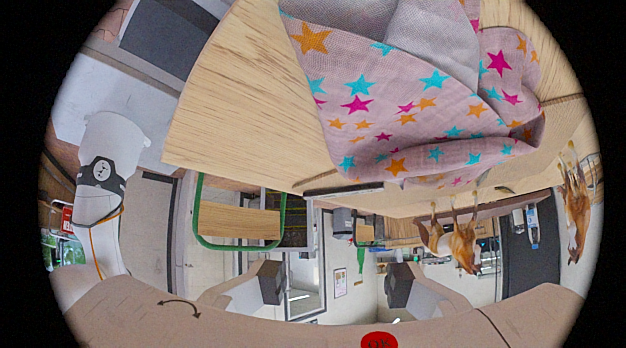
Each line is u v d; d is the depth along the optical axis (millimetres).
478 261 248
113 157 219
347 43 60
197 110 109
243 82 94
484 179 231
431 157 127
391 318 4763
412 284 75
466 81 73
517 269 1010
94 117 180
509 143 100
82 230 157
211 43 64
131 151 265
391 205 414
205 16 322
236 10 51
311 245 1728
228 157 182
